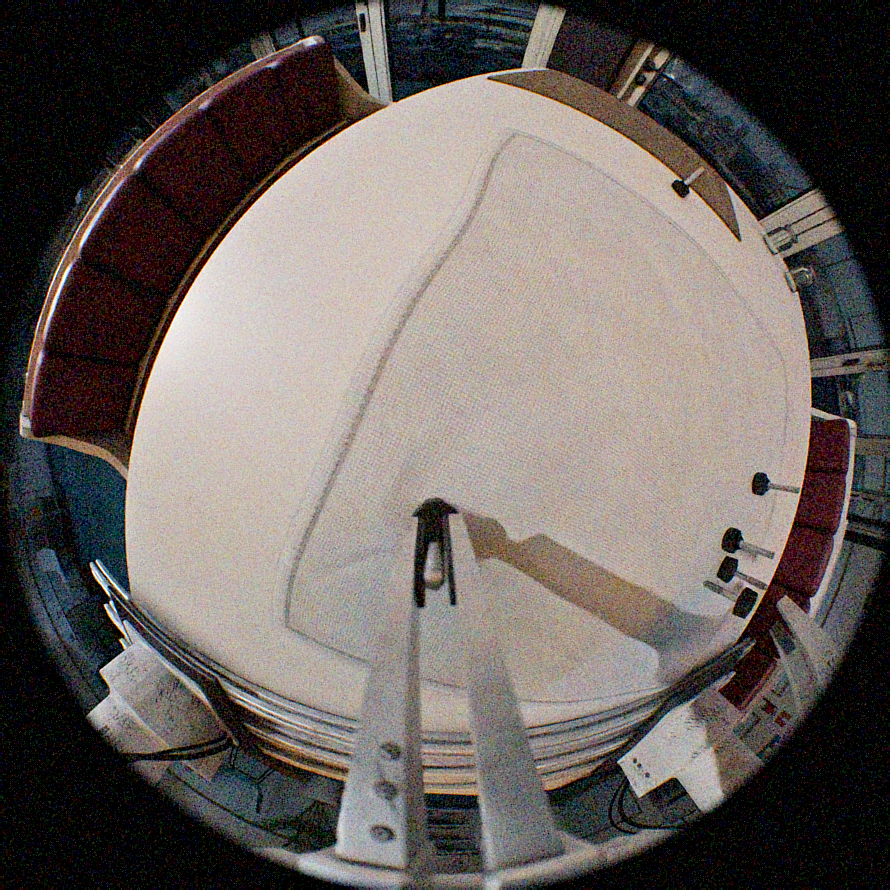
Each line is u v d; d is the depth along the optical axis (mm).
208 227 325
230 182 272
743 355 123
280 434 113
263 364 111
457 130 107
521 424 116
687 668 135
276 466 114
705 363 121
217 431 111
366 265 111
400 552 74
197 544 113
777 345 127
